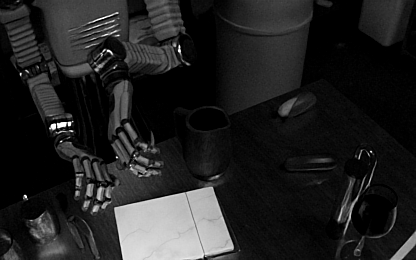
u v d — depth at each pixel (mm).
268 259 1054
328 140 1333
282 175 1233
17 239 1051
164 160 1252
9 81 2043
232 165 1250
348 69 3056
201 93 2807
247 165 1252
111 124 925
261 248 1074
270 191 1193
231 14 1948
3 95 2744
